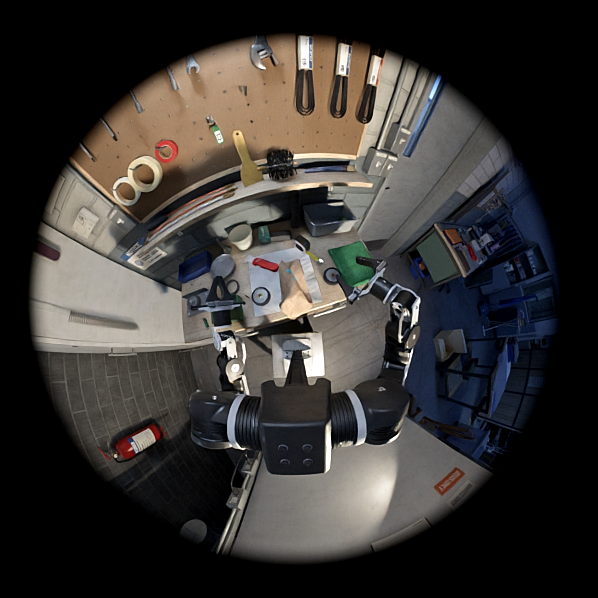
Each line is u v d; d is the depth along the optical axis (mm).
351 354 1245
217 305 315
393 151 230
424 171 391
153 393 571
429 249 1037
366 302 1387
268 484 282
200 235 495
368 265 350
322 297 489
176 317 737
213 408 133
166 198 242
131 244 298
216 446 100
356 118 146
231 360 307
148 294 518
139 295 447
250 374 1214
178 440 506
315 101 106
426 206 671
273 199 463
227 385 304
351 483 219
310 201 520
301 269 485
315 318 1359
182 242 475
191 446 573
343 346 1272
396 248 1278
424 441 247
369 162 305
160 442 347
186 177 221
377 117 132
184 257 570
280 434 100
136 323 396
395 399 125
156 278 587
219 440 114
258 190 302
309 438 98
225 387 300
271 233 533
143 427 308
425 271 1393
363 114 120
